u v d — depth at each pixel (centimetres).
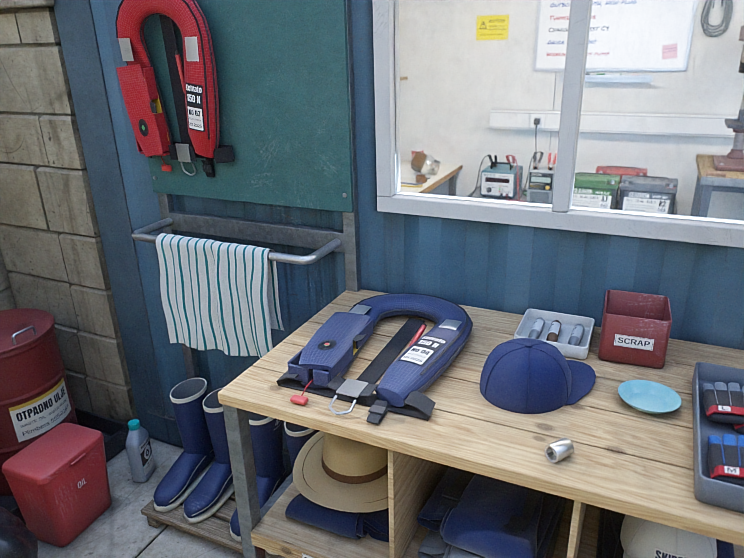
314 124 163.5
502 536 120.8
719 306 140.5
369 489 140.8
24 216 234.9
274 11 156.8
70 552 197.2
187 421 208.7
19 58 207.2
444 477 142.9
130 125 198.9
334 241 173.1
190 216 196.5
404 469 126.3
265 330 173.7
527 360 119.7
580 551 134.4
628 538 123.0
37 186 225.5
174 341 193.5
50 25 195.3
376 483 142.3
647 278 146.9
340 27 150.8
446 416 119.3
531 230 153.1
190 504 199.6
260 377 134.9
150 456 230.3
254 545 144.9
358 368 137.5
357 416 120.0
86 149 209.5
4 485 219.1
